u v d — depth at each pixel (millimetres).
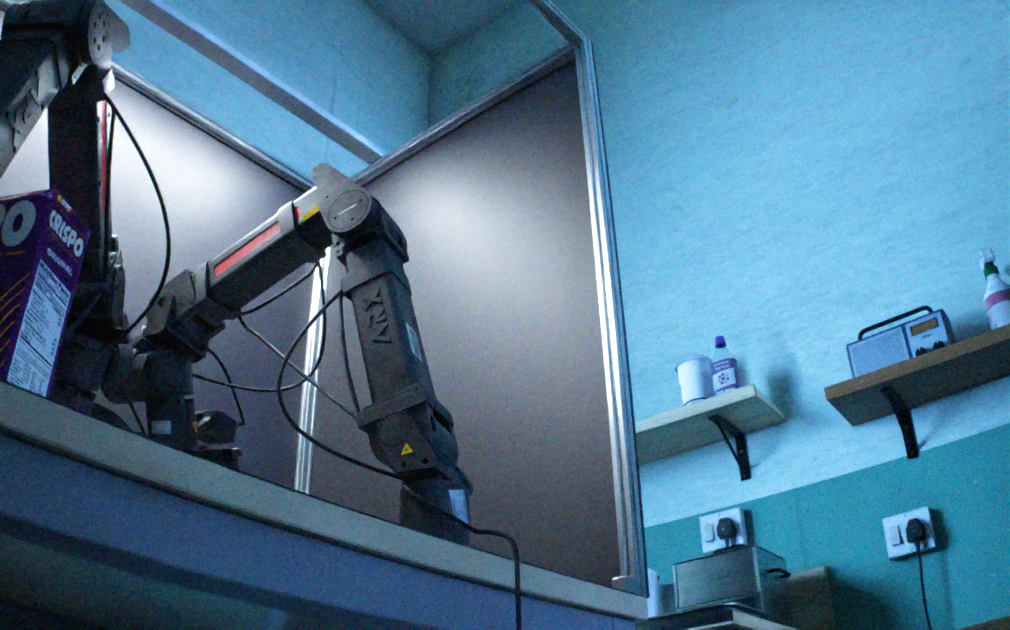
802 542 1811
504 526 1060
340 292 872
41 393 586
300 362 1440
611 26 2887
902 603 1617
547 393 1099
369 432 775
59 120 723
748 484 1949
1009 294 1602
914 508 1681
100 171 758
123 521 481
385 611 621
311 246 958
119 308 811
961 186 1878
